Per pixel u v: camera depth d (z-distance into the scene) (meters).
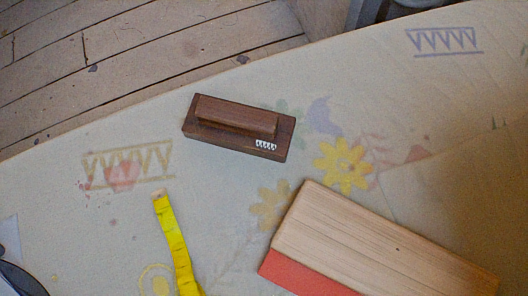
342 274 0.354
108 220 0.394
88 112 1.397
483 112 0.435
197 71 1.446
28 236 0.386
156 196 0.399
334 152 0.418
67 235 0.388
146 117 0.432
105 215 0.396
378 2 1.057
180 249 0.383
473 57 0.460
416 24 0.474
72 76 1.449
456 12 0.483
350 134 0.425
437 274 0.351
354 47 0.461
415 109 0.435
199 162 0.415
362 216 0.371
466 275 0.350
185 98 0.439
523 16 0.488
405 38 0.466
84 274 0.375
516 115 0.434
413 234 0.366
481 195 0.401
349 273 0.354
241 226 0.394
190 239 0.389
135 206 0.399
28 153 0.418
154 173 0.411
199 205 0.400
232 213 0.398
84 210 0.397
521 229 0.387
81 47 1.493
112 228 0.392
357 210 0.373
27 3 1.593
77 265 0.378
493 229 0.388
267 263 0.365
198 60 1.462
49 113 1.397
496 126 0.429
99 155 0.417
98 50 1.486
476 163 0.413
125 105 1.404
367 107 0.435
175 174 0.411
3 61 1.486
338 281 0.354
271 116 0.376
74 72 1.458
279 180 0.409
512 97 0.442
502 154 0.416
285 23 1.515
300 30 1.505
